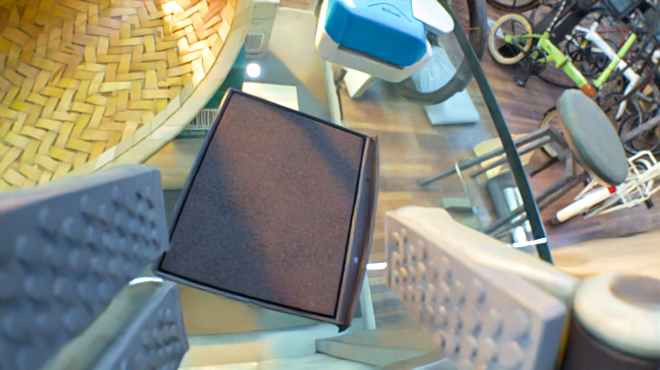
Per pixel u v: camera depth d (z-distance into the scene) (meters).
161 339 0.055
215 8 0.133
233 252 0.102
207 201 0.106
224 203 0.108
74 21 0.116
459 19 2.284
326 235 0.115
